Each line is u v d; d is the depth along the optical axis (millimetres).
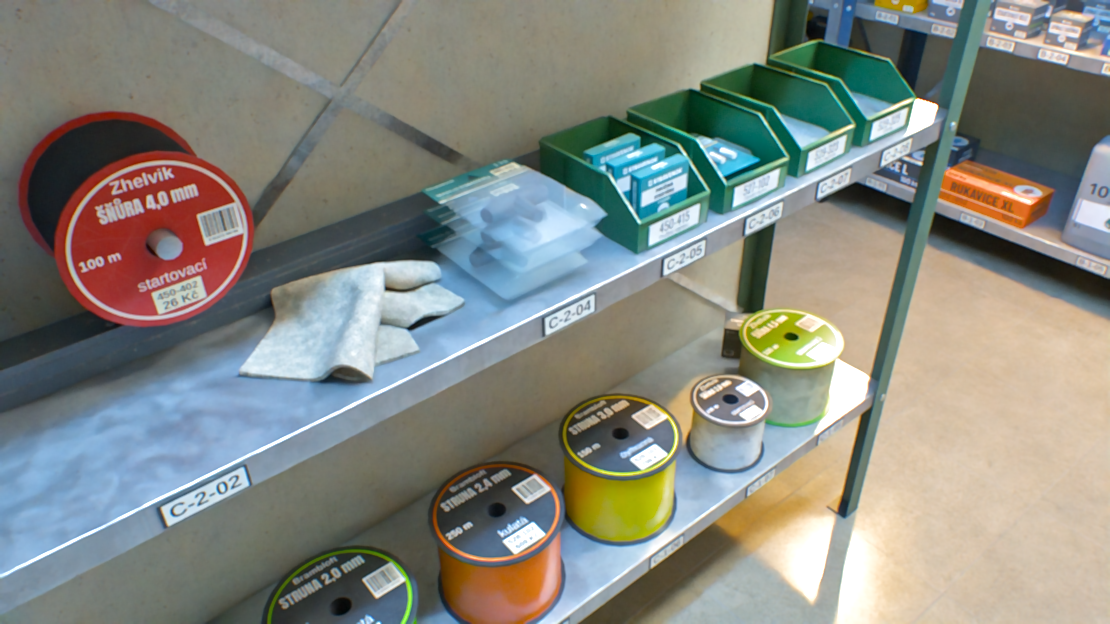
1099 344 2034
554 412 1410
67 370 741
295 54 871
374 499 1226
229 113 854
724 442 1283
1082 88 2334
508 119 1081
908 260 1341
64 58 745
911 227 1315
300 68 876
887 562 1539
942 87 1196
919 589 1493
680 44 1222
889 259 2352
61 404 729
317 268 854
